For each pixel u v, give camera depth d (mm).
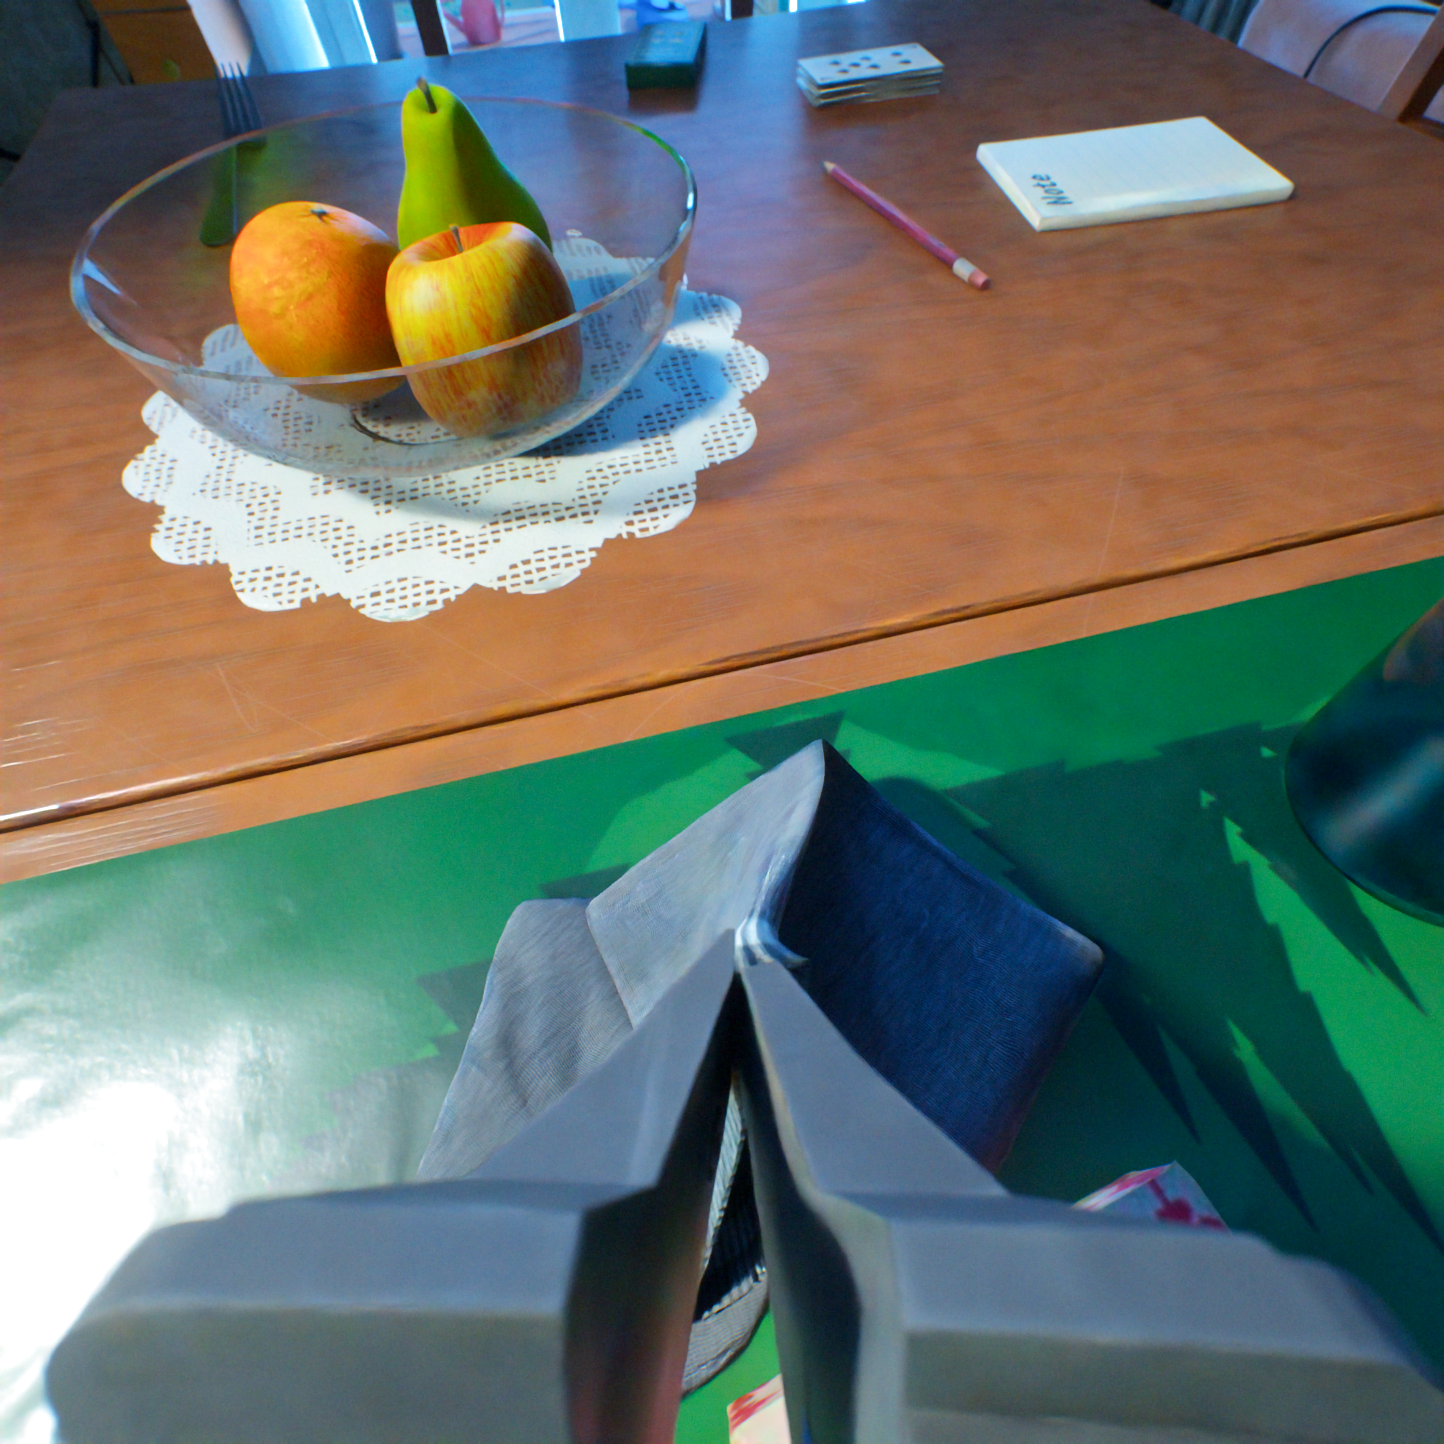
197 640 286
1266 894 214
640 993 197
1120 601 279
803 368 370
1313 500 305
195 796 247
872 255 431
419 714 262
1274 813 228
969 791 236
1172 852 222
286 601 294
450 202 314
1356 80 1035
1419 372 348
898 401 352
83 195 512
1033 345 374
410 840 234
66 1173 187
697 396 357
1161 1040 194
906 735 248
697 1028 90
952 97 558
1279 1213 173
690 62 575
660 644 275
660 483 323
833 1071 82
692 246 445
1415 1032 193
